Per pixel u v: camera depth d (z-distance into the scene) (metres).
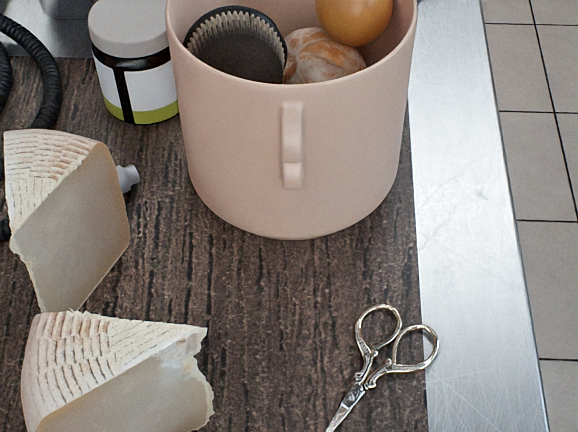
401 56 0.470
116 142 0.634
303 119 0.461
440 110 0.655
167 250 0.568
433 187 0.603
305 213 0.525
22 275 0.555
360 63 0.534
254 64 0.488
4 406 0.495
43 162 0.477
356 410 0.491
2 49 0.685
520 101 1.971
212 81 0.458
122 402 0.409
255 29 0.489
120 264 0.561
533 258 1.677
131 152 0.627
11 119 0.651
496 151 0.626
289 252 0.566
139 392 0.413
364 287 0.547
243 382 0.504
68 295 0.519
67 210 0.484
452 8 0.738
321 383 0.503
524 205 1.766
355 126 0.479
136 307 0.539
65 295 0.516
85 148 0.484
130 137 0.637
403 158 0.621
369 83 0.459
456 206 0.592
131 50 0.586
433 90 0.670
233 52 0.483
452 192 0.600
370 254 0.564
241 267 0.558
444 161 0.620
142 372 0.402
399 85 0.489
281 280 0.551
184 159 0.622
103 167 0.504
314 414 0.490
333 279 0.551
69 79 0.680
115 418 0.415
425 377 0.505
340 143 0.484
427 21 0.726
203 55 0.481
